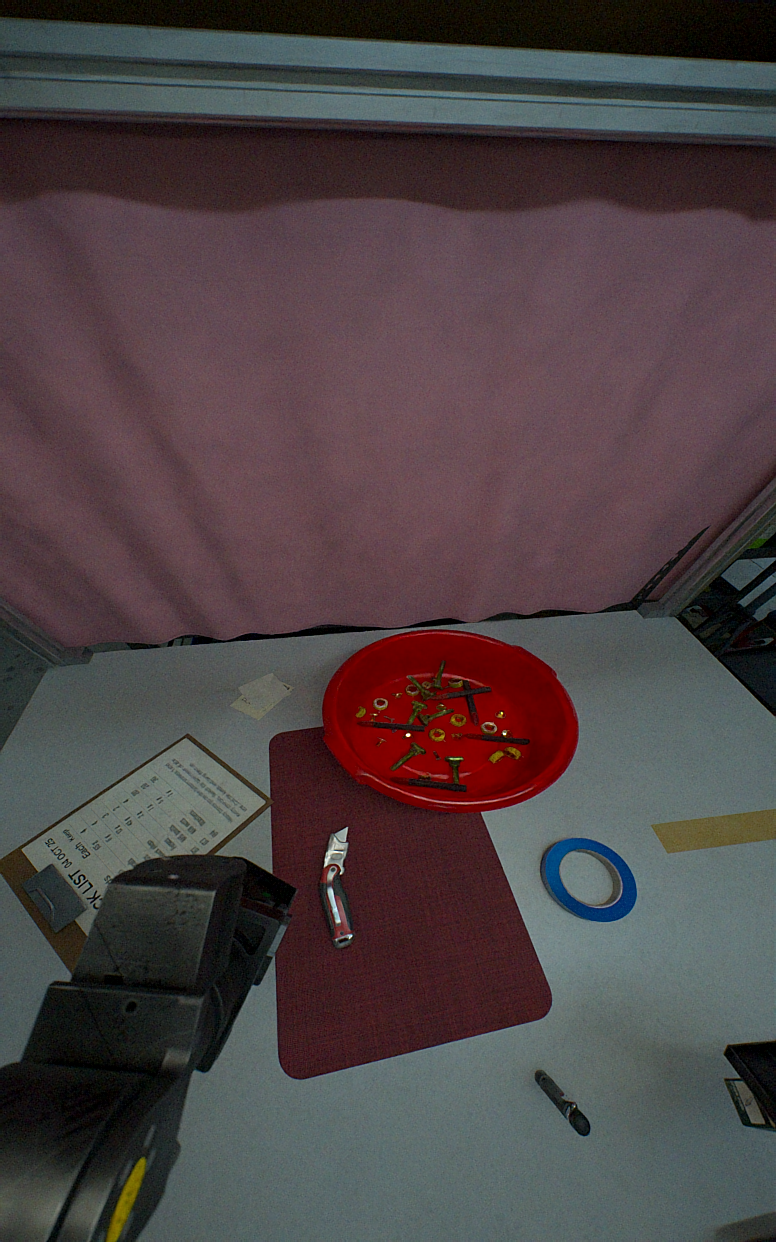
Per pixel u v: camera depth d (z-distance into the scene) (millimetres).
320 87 297
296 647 923
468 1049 469
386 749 733
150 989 183
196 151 349
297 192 369
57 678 852
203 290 425
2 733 1600
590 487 695
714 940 544
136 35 267
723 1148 419
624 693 838
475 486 673
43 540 654
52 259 390
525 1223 386
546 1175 406
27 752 731
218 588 809
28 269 393
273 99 294
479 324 478
